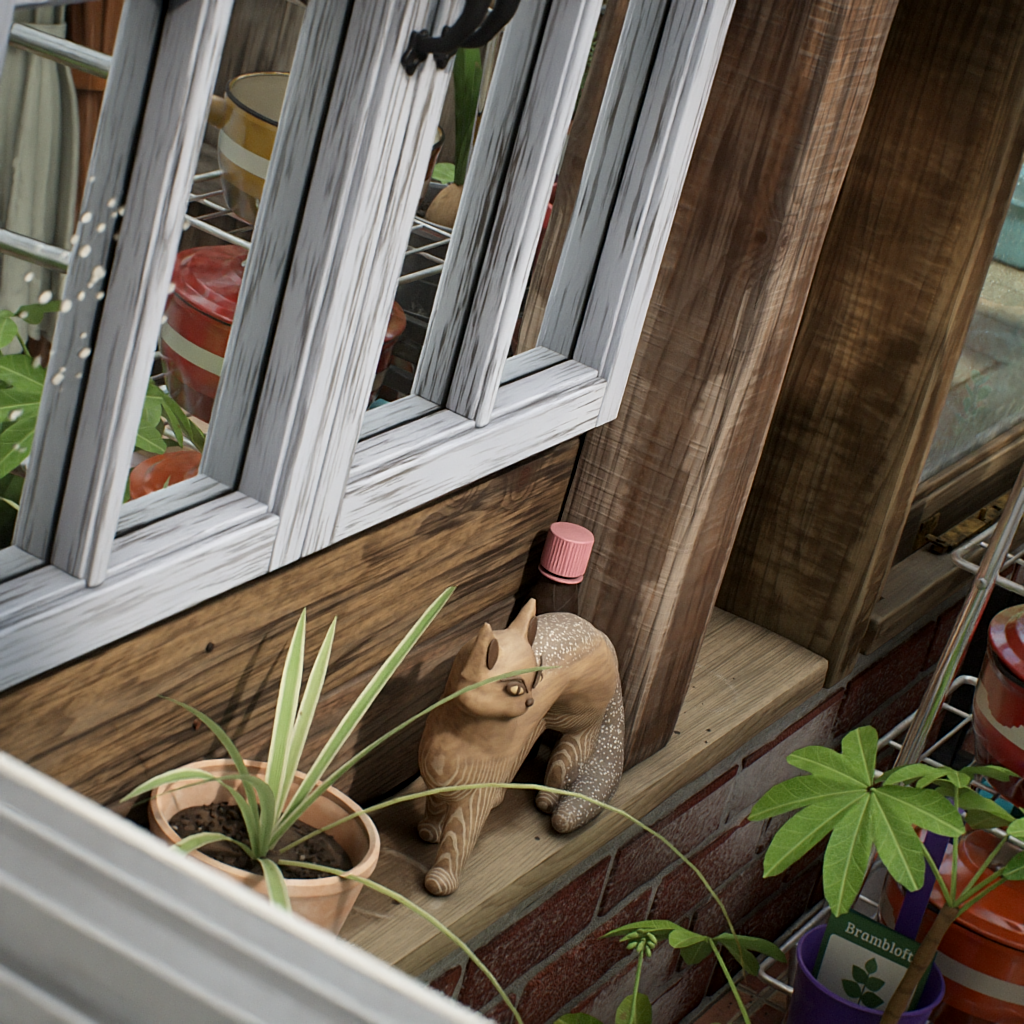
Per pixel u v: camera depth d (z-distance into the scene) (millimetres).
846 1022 1997
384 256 1585
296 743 1700
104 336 1414
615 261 1916
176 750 1710
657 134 1880
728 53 1939
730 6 1866
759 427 2073
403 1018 668
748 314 1977
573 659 1940
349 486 1668
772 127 1935
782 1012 2584
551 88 1716
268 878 1583
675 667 2126
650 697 2104
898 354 2327
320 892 1631
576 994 2215
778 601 2432
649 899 2281
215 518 1567
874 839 1769
